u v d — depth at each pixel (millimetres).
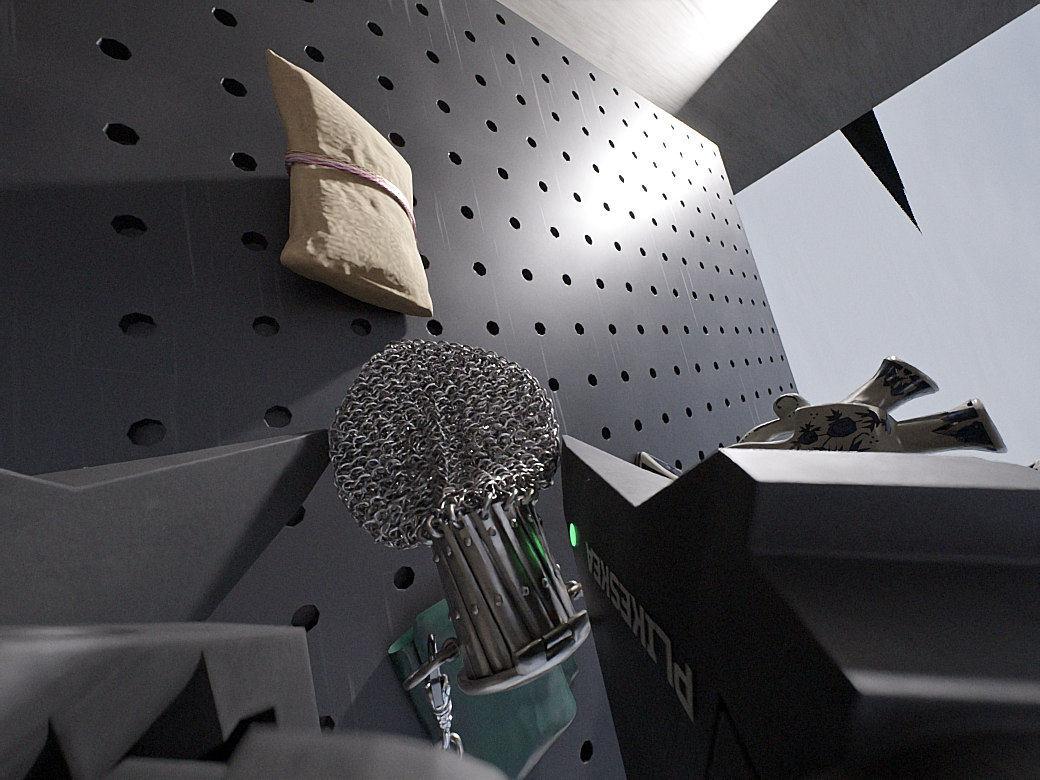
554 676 234
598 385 359
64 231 170
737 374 543
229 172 216
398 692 202
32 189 167
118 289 176
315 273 184
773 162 1199
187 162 205
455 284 290
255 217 218
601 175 456
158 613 67
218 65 227
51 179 172
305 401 210
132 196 187
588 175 439
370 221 200
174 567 69
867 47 843
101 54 194
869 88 970
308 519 197
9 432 147
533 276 343
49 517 53
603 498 65
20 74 174
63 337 162
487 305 303
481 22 391
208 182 208
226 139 219
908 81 976
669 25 697
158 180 195
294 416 205
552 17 639
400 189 236
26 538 51
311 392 213
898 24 802
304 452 100
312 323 222
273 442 90
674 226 543
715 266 597
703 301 536
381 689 198
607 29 679
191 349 186
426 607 221
